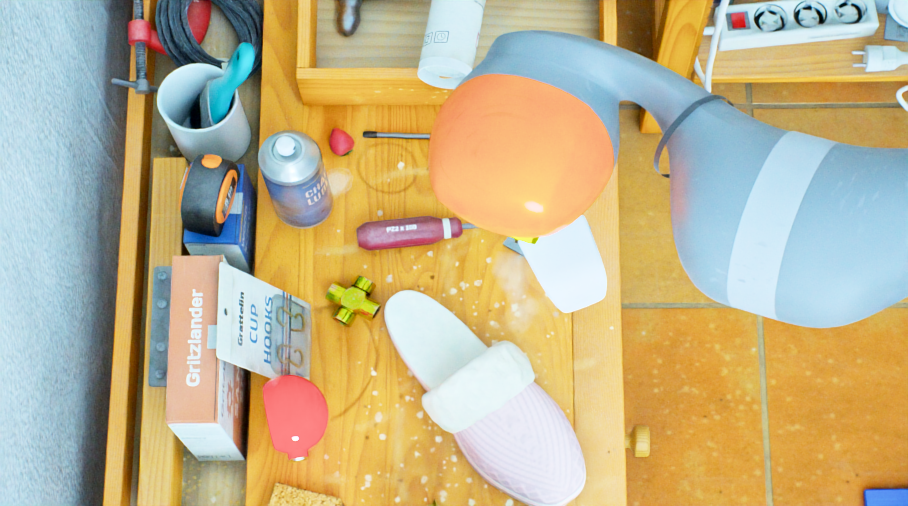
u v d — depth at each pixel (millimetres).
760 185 1242
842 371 2632
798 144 1263
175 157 1876
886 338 2646
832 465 2591
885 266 1230
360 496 1721
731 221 1244
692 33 2387
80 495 1778
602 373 1754
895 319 2654
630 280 2677
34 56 1605
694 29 2374
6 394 1502
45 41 1645
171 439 1726
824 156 1250
